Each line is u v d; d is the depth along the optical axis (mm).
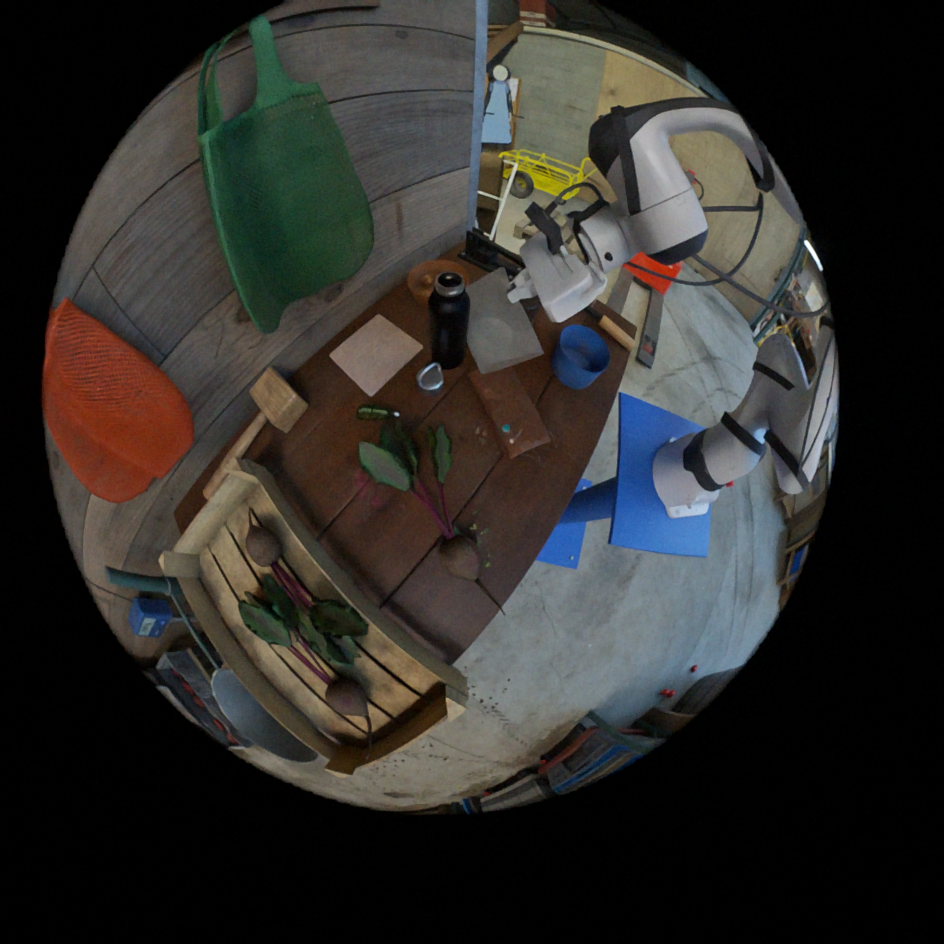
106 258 100
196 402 352
